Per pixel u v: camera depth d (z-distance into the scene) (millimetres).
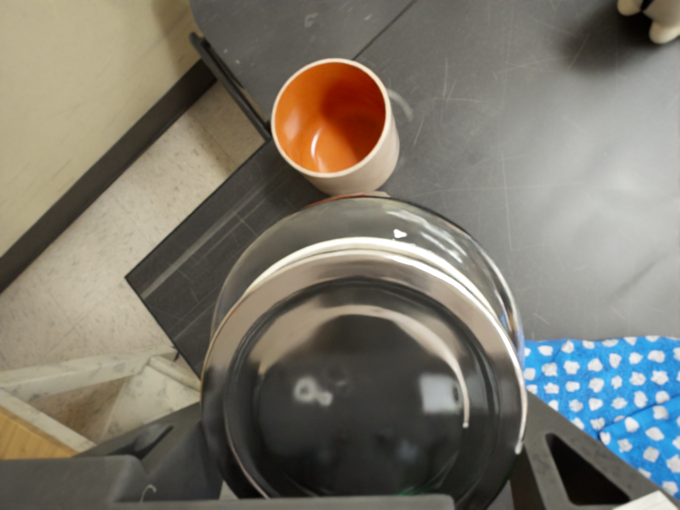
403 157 386
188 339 410
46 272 1315
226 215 413
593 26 365
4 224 1153
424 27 392
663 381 327
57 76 941
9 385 727
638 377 331
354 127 396
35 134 1012
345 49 720
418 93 388
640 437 323
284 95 330
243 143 1230
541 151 365
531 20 375
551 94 367
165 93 1174
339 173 313
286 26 741
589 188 356
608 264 349
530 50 373
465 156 376
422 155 383
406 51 393
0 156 996
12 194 1097
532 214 363
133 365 1029
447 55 386
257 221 407
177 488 104
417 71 390
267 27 747
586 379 332
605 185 354
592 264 351
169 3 985
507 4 380
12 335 1320
